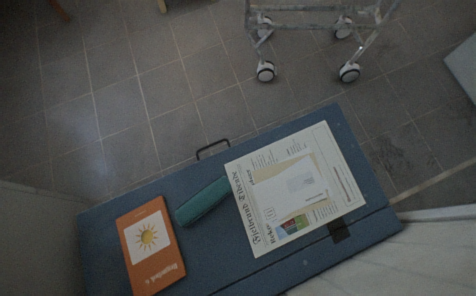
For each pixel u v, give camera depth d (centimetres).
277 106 131.3
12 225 55.4
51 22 151.2
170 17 150.9
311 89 134.1
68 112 132.2
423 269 42.2
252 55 141.5
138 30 148.3
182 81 137.0
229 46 143.7
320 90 133.9
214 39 145.4
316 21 148.2
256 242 67.2
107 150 125.3
